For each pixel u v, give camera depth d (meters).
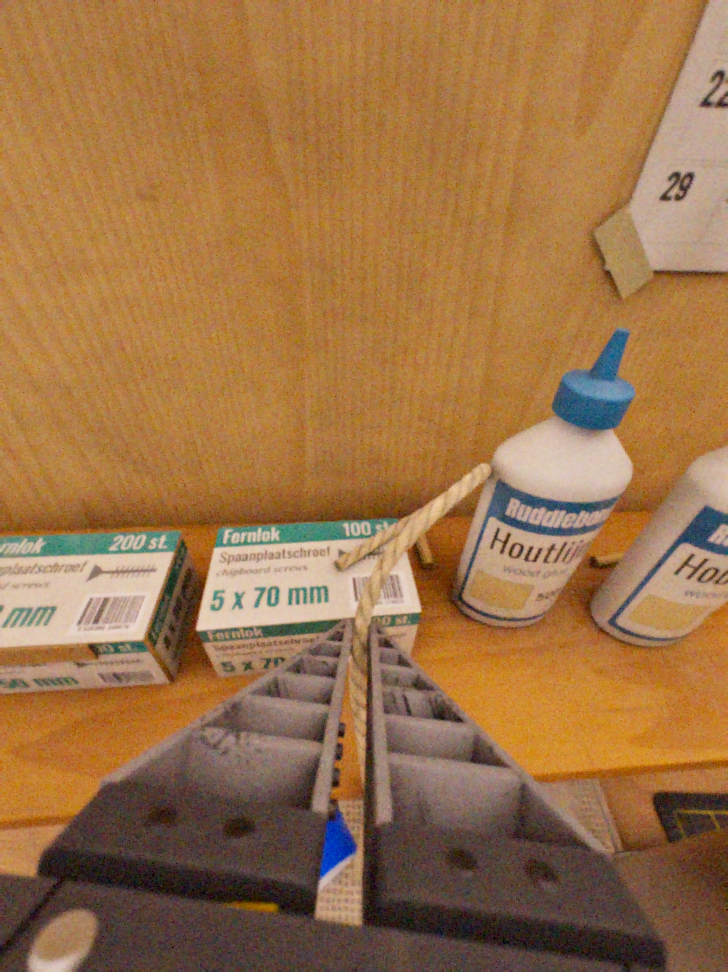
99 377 0.257
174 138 0.185
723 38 0.175
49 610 0.217
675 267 0.236
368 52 0.172
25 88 0.171
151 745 0.222
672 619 0.249
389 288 0.235
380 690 0.112
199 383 0.265
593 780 0.545
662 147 0.198
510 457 0.206
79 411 0.272
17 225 0.202
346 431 0.299
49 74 0.169
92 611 0.218
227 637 0.220
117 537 0.259
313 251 0.219
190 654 0.262
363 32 0.168
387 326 0.249
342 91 0.179
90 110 0.177
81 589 0.228
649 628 0.259
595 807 0.522
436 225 0.216
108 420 0.278
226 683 0.248
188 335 0.244
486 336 0.258
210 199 0.201
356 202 0.206
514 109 0.187
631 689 0.254
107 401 0.268
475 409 0.294
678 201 0.214
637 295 0.248
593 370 0.180
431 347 0.261
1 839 0.482
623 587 0.258
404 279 0.232
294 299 0.235
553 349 0.268
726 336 0.271
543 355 0.270
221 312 0.237
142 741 0.223
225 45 0.167
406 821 0.080
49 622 0.212
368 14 0.164
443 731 0.097
